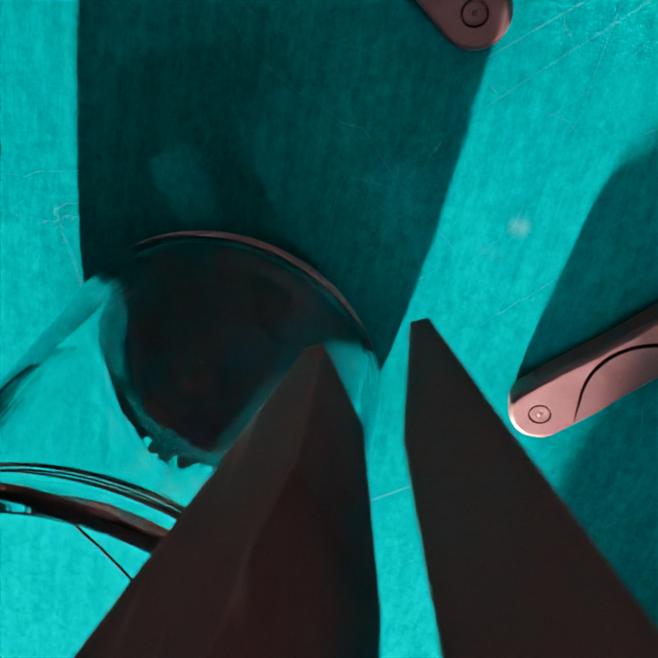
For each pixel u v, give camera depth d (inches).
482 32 8.14
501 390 10.46
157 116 9.50
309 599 2.16
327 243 9.90
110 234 10.32
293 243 9.97
